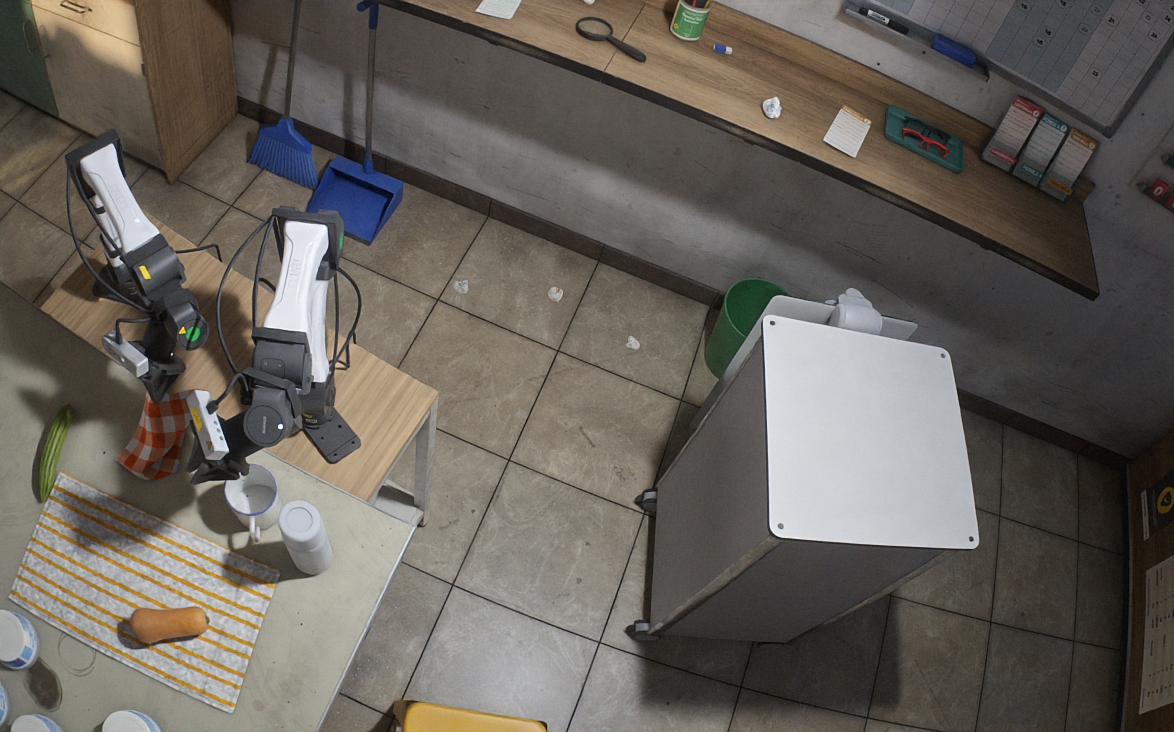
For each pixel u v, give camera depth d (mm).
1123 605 2143
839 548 1266
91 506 1043
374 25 2091
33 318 1220
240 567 1069
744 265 2453
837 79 1880
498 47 2159
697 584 1531
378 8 2062
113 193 1006
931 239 2144
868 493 1275
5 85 2380
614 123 2226
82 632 902
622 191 2398
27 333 1196
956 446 1379
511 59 2176
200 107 2407
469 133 2424
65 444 1096
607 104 2186
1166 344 2075
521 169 2464
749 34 1875
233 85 2565
